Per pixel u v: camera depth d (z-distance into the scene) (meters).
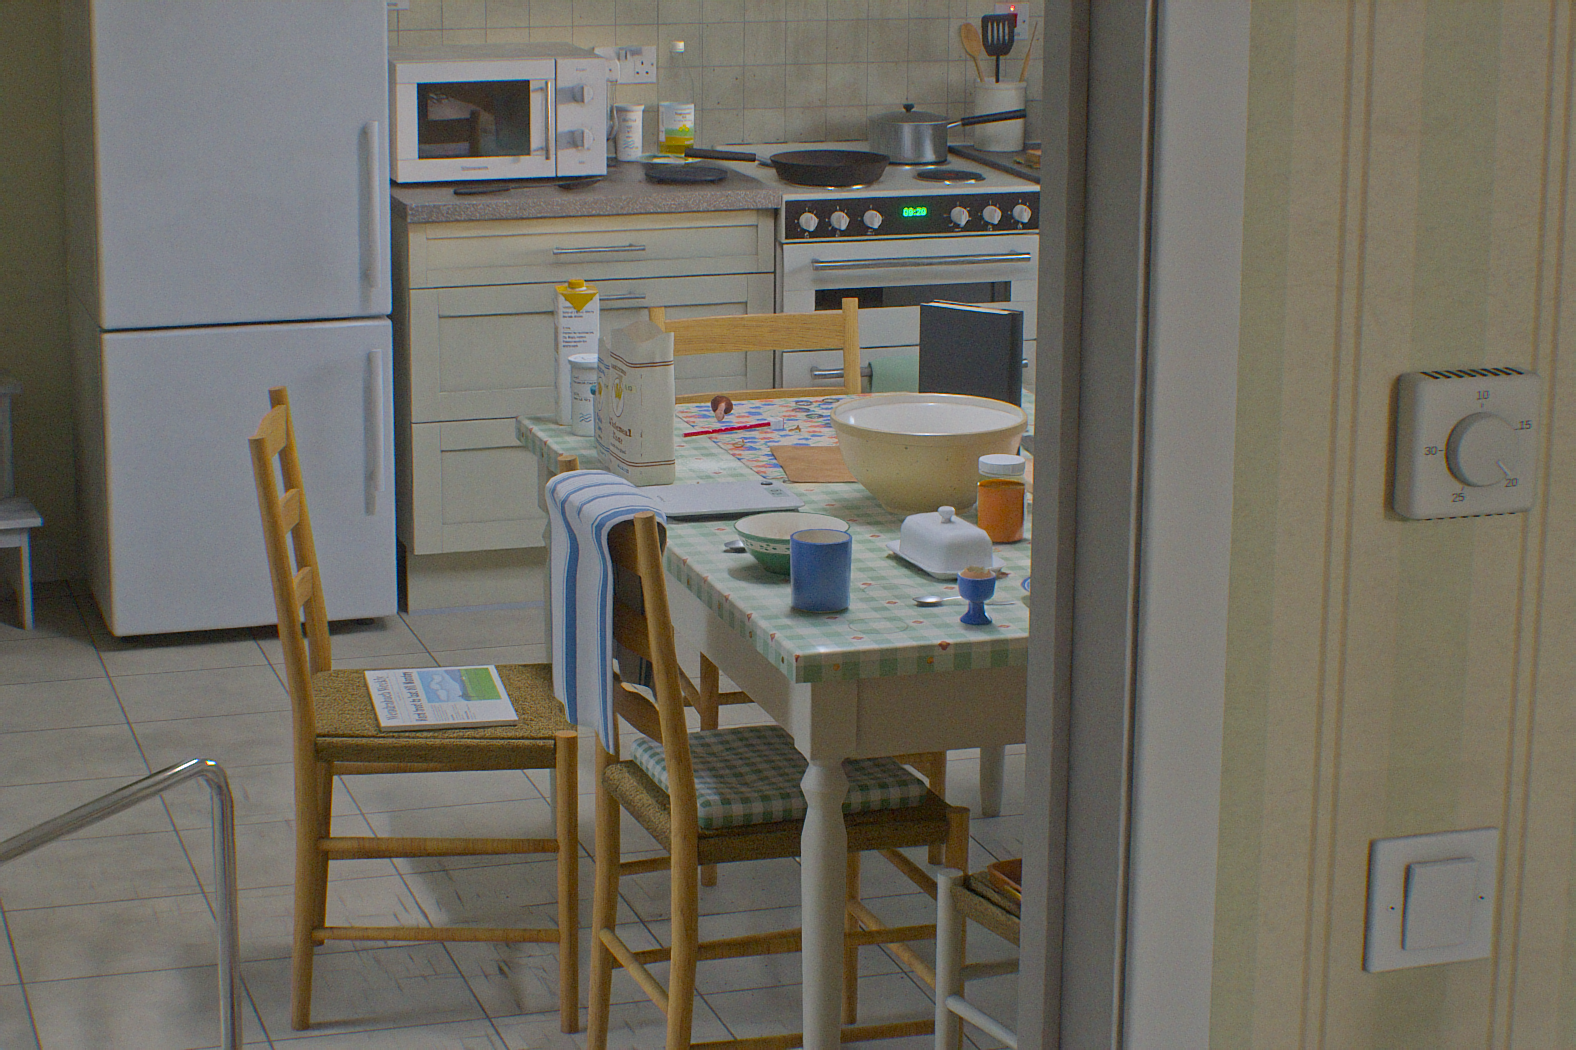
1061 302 1.969
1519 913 2.070
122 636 7.022
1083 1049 2.044
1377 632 1.992
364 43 6.739
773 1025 4.978
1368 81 1.906
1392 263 1.938
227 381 6.814
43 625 7.101
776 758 4.627
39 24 7.175
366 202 6.816
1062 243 1.961
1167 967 1.985
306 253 6.803
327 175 6.779
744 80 7.680
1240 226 1.887
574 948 4.907
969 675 4.312
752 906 5.473
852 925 4.943
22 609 7.069
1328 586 1.974
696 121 7.668
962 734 4.329
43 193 7.262
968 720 4.327
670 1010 4.464
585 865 5.660
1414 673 2.006
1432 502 1.951
